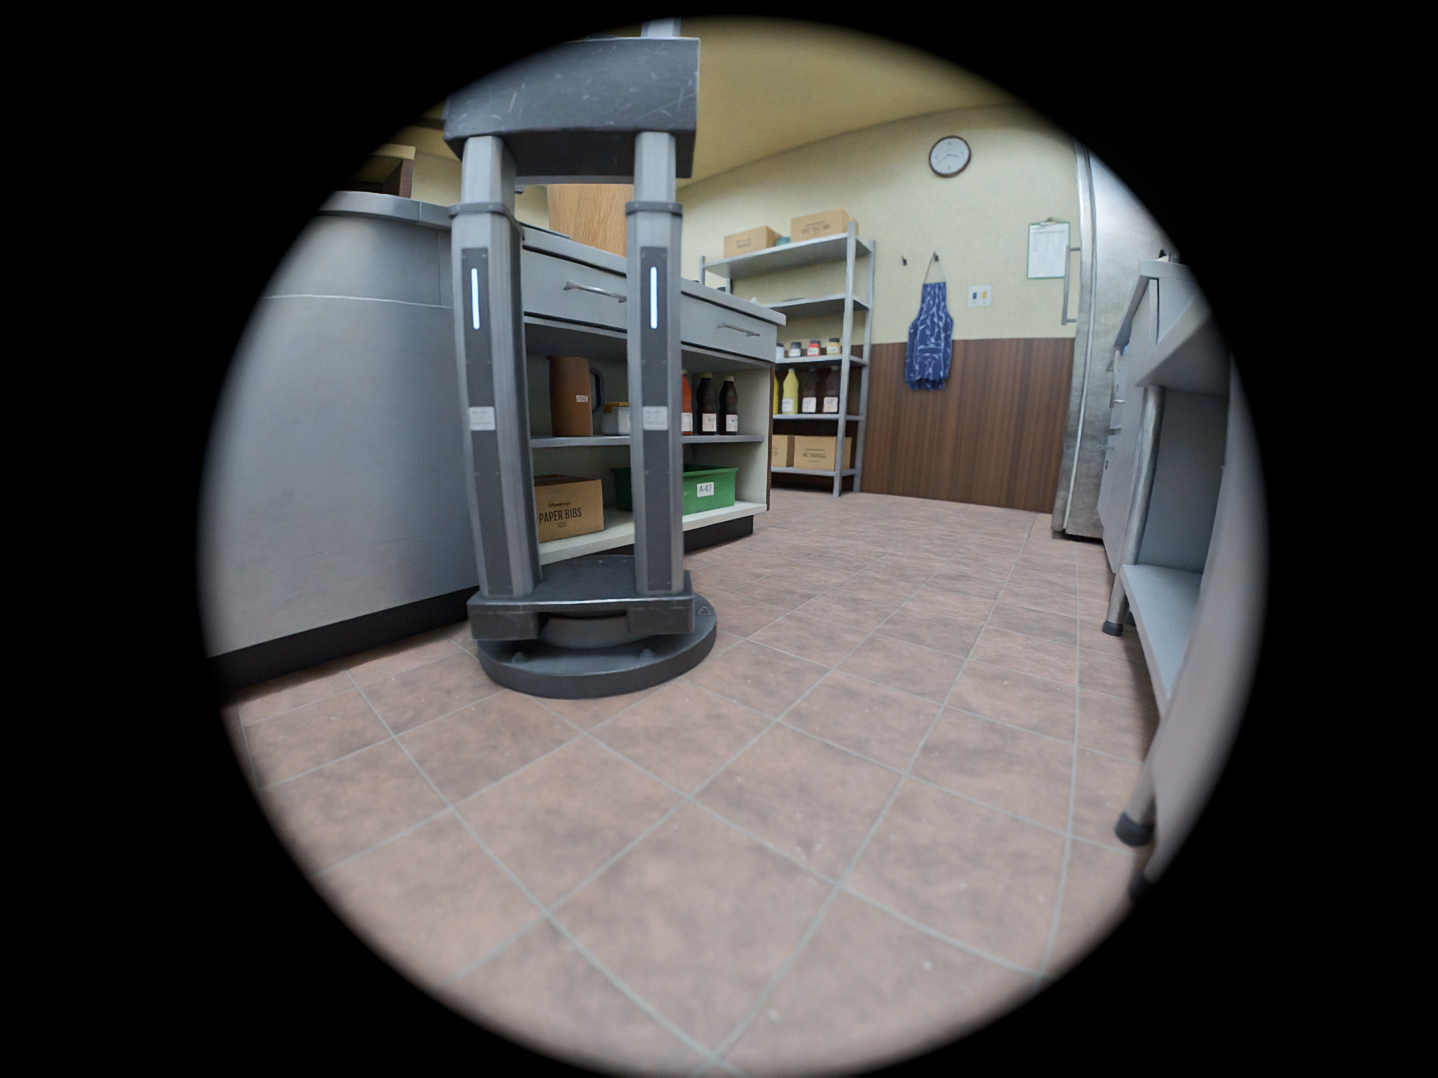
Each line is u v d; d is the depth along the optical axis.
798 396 3.428
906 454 3.046
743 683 0.804
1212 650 0.305
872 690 0.787
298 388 0.640
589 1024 0.298
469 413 0.658
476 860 0.442
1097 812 0.499
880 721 0.702
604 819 0.510
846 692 0.781
